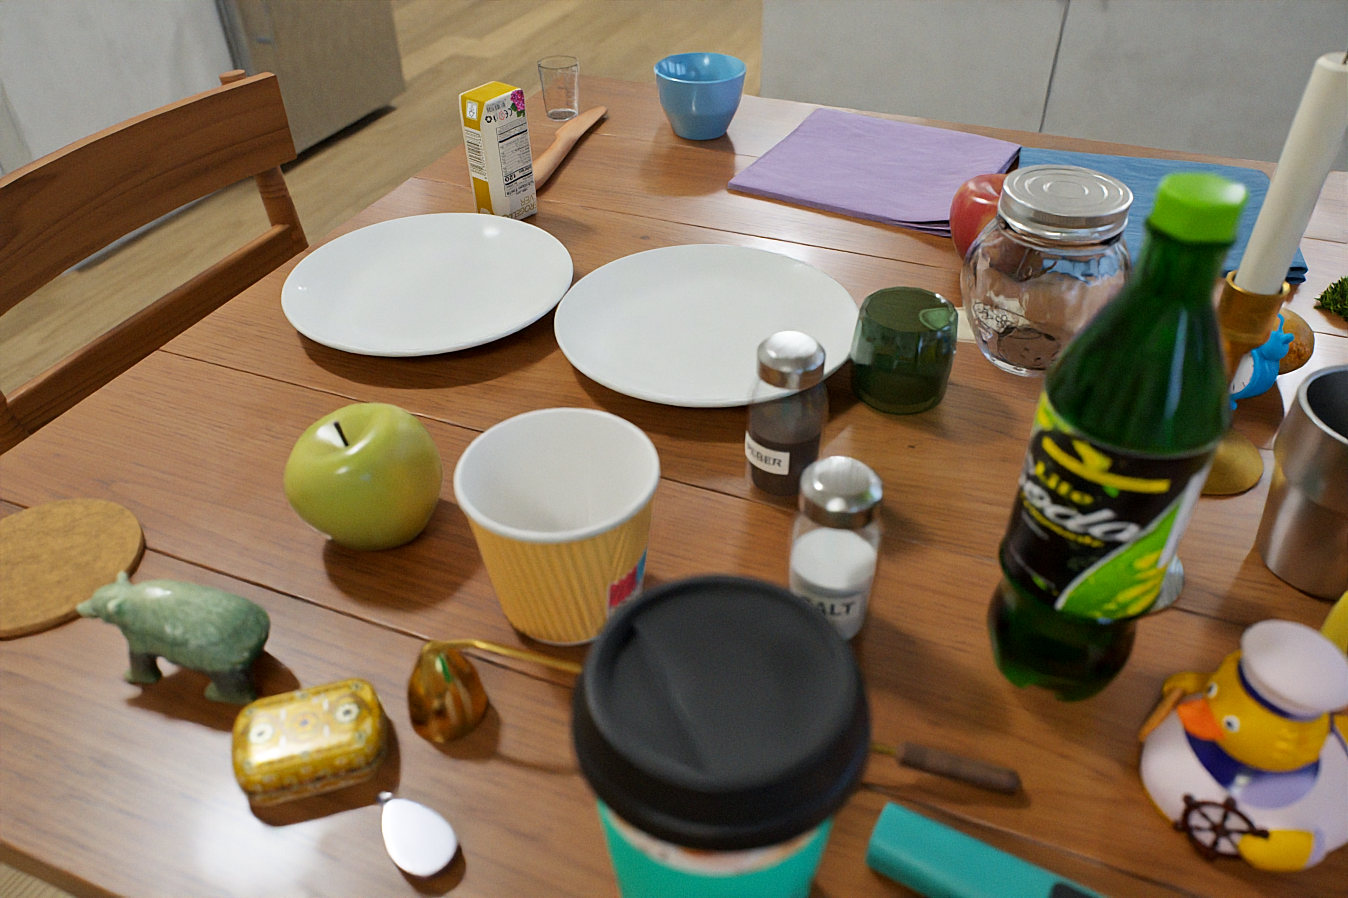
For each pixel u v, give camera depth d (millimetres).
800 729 276
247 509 548
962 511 541
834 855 388
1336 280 732
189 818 403
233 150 923
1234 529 528
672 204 843
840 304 677
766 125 980
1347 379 484
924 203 824
